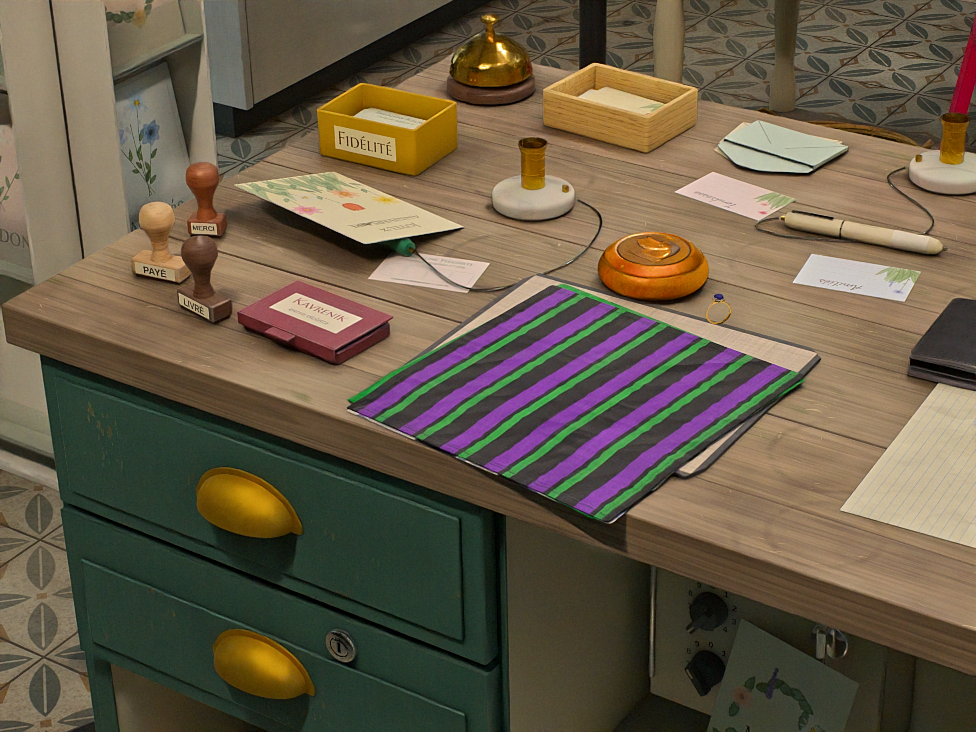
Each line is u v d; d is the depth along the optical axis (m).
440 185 1.849
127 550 1.728
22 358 2.102
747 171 1.860
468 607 1.525
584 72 1.985
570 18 4.858
